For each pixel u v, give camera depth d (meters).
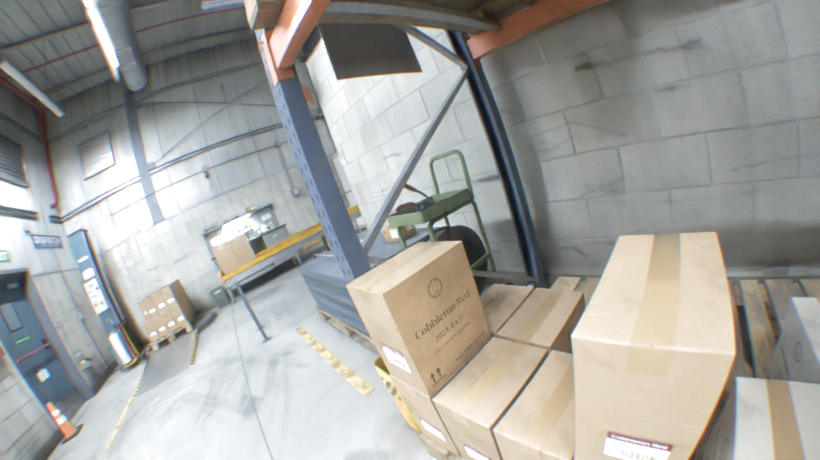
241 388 1.733
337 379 1.592
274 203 5.632
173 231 4.286
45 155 2.149
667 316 0.220
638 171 1.051
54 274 2.071
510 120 1.457
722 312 0.172
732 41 0.462
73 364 1.815
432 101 1.792
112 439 1.118
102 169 3.189
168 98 4.057
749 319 0.545
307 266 2.321
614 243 1.279
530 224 1.497
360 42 0.981
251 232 5.145
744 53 0.445
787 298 0.460
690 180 0.860
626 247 0.385
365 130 2.470
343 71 0.938
